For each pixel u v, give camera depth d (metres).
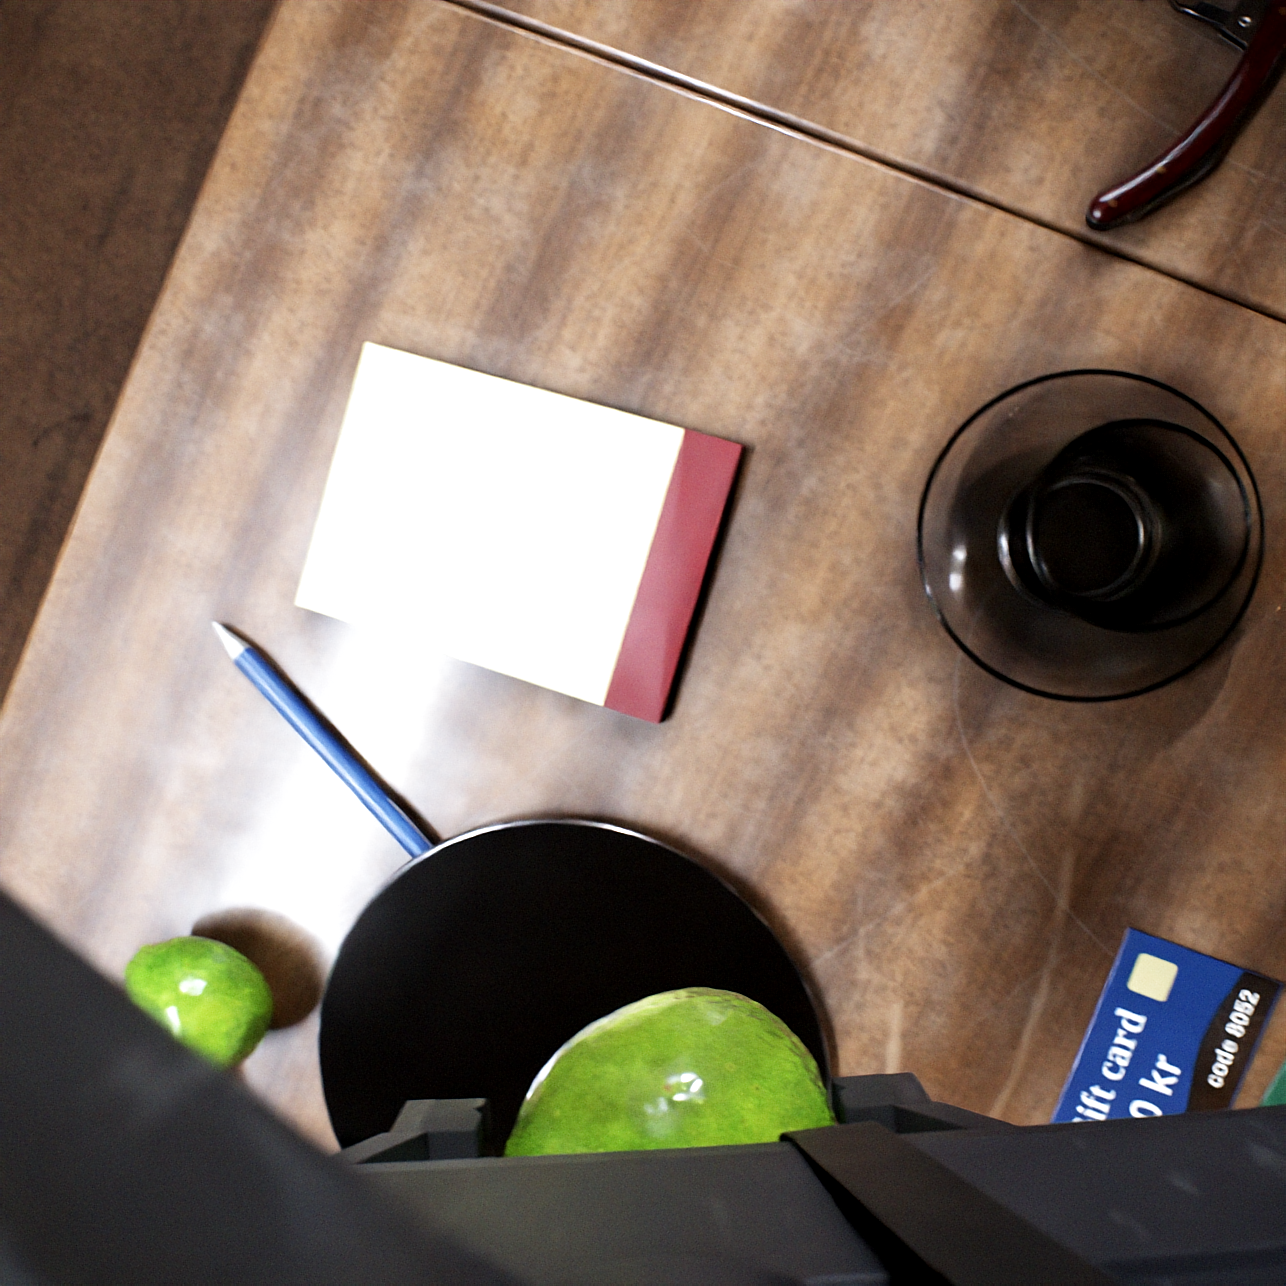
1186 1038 0.398
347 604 0.449
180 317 0.468
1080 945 0.405
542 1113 0.190
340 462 0.447
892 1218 0.121
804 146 0.414
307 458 0.458
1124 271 0.394
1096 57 0.392
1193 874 0.397
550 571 0.432
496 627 0.437
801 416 0.418
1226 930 0.395
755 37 0.416
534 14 0.432
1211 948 0.396
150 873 0.481
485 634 0.438
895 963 0.419
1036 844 0.407
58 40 1.504
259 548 0.464
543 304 0.436
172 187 1.476
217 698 0.471
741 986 0.423
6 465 1.544
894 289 0.410
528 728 0.444
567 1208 0.142
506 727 0.446
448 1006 0.445
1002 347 0.403
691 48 0.421
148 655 0.477
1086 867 0.404
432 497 0.440
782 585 0.422
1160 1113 0.400
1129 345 0.394
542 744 0.443
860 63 0.409
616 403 0.432
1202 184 0.387
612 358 0.432
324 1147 0.057
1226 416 0.389
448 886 0.441
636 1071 0.186
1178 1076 0.399
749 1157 0.152
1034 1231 0.113
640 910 0.427
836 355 0.415
